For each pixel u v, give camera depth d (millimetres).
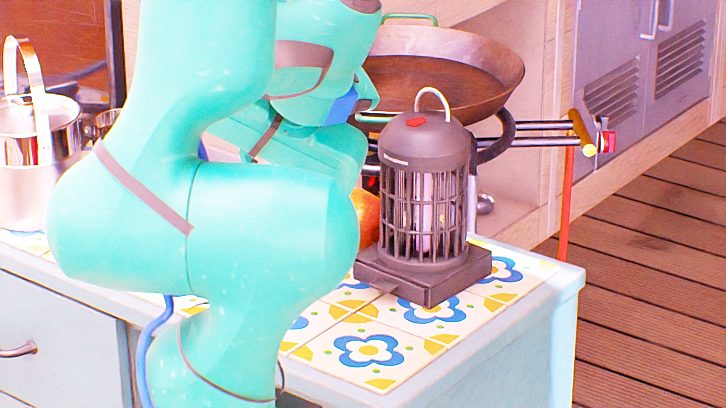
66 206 1294
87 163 1306
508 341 1952
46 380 2155
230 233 1271
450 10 3383
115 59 2262
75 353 2093
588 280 3803
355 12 1732
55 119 2167
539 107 3823
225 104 1286
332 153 1882
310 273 1281
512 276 2047
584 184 4084
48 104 2227
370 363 1856
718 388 3363
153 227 1277
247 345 1314
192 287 1299
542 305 2000
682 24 4324
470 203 2606
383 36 2882
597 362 3466
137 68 1300
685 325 3605
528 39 3776
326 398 1828
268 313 1300
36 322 2124
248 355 1321
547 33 3741
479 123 3948
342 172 1910
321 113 1837
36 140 2110
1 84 2402
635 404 3310
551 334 2064
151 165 1278
